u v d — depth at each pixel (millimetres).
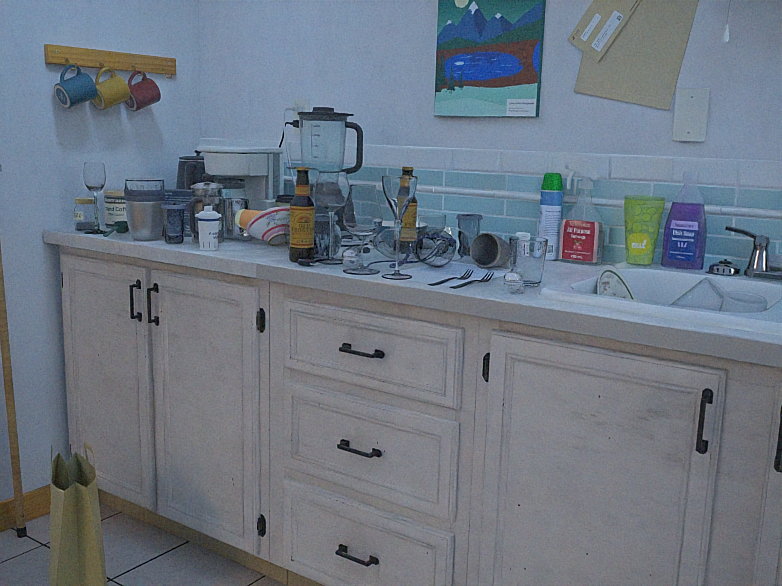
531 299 1645
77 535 2025
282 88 2710
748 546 1463
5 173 2387
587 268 2057
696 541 1495
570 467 1629
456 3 2278
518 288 1696
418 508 1852
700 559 1499
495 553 1754
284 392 2042
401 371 1835
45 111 2462
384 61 2466
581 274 1964
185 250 2162
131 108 2663
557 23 2142
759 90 1890
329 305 1925
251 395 2112
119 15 2625
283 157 2618
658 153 2041
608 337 1511
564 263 2128
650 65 2017
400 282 1790
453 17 2290
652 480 1535
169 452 2347
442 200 2408
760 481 1435
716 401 1439
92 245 2370
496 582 1761
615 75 2070
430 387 1790
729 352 1391
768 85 1878
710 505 1477
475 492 1782
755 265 1848
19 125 2402
